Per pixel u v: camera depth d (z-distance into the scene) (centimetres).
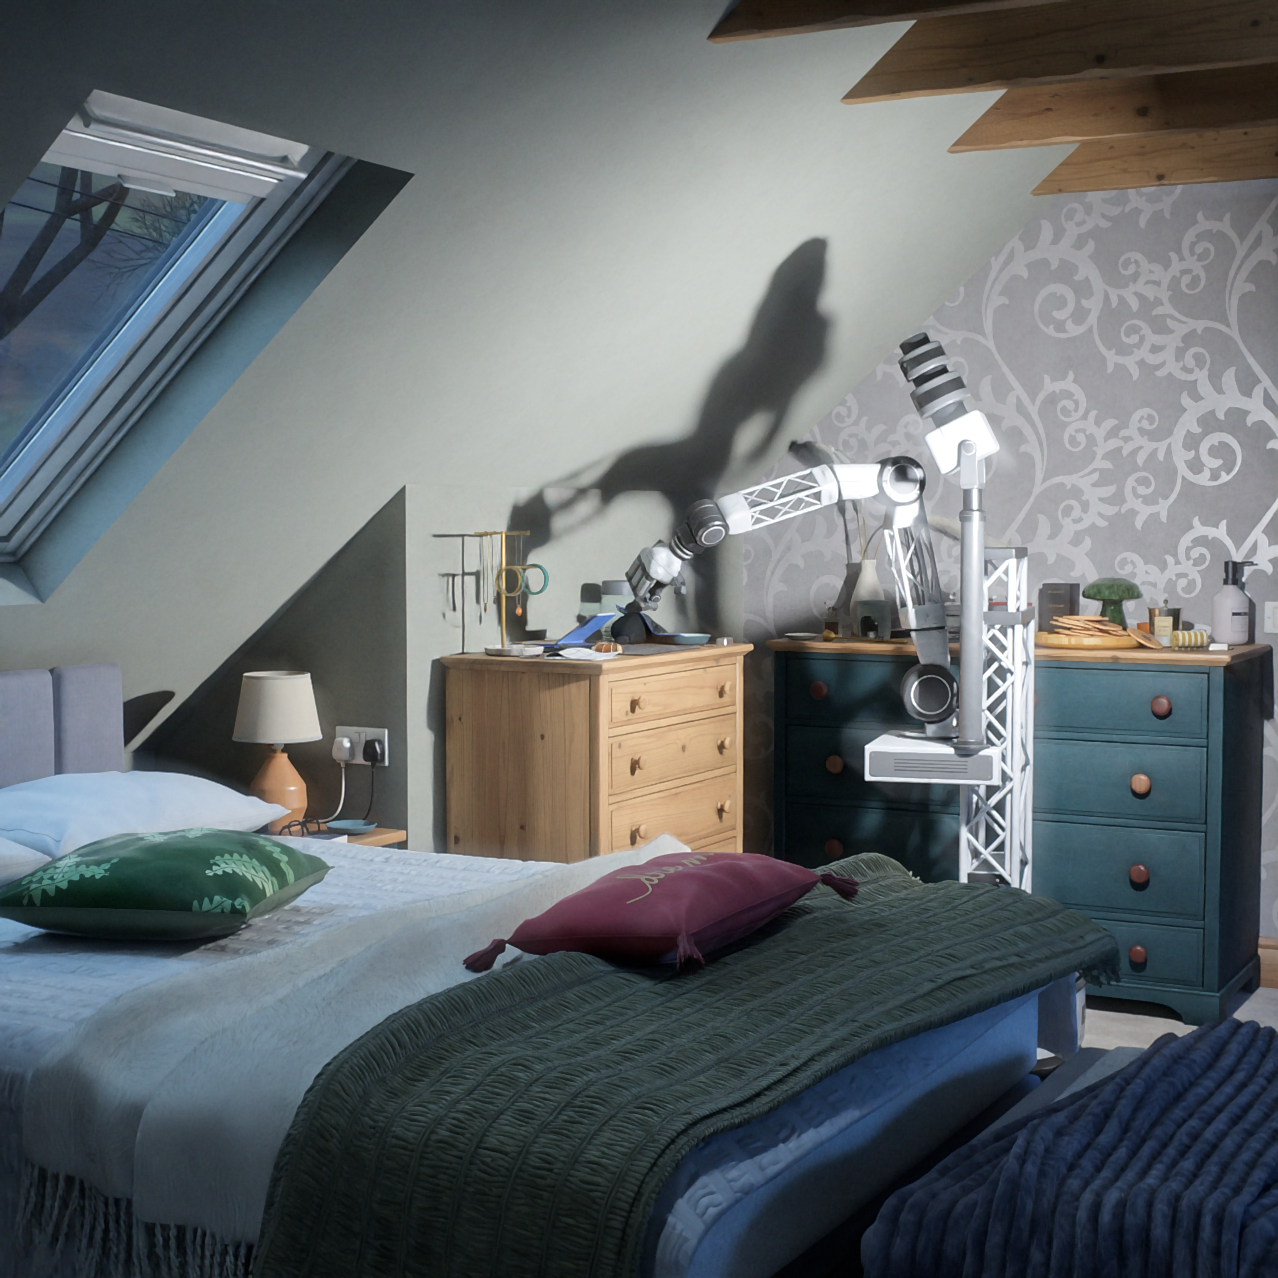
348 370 387.9
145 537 394.0
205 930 296.2
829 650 536.5
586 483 517.2
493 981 243.4
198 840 312.4
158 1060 235.6
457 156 347.3
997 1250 217.4
